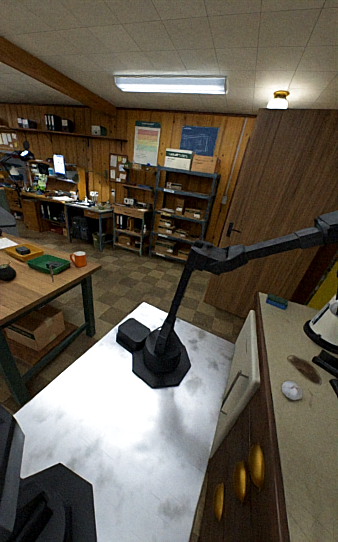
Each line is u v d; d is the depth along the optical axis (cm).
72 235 366.6
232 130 258.7
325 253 168.5
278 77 155.8
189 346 72.2
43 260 133.1
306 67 138.0
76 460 39.9
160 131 291.2
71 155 363.5
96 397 51.6
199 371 63.3
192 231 338.8
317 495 36.3
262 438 52.0
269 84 168.2
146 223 365.5
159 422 48.5
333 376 62.1
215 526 64.7
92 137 326.6
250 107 223.0
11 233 227.0
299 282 183.6
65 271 126.0
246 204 178.9
